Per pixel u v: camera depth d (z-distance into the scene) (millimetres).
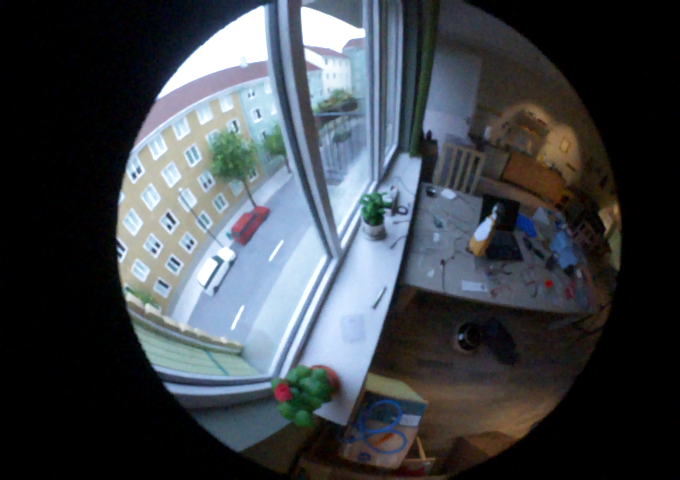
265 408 250
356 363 526
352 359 536
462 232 1021
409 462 332
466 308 1392
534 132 1838
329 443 632
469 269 854
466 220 1088
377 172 1083
